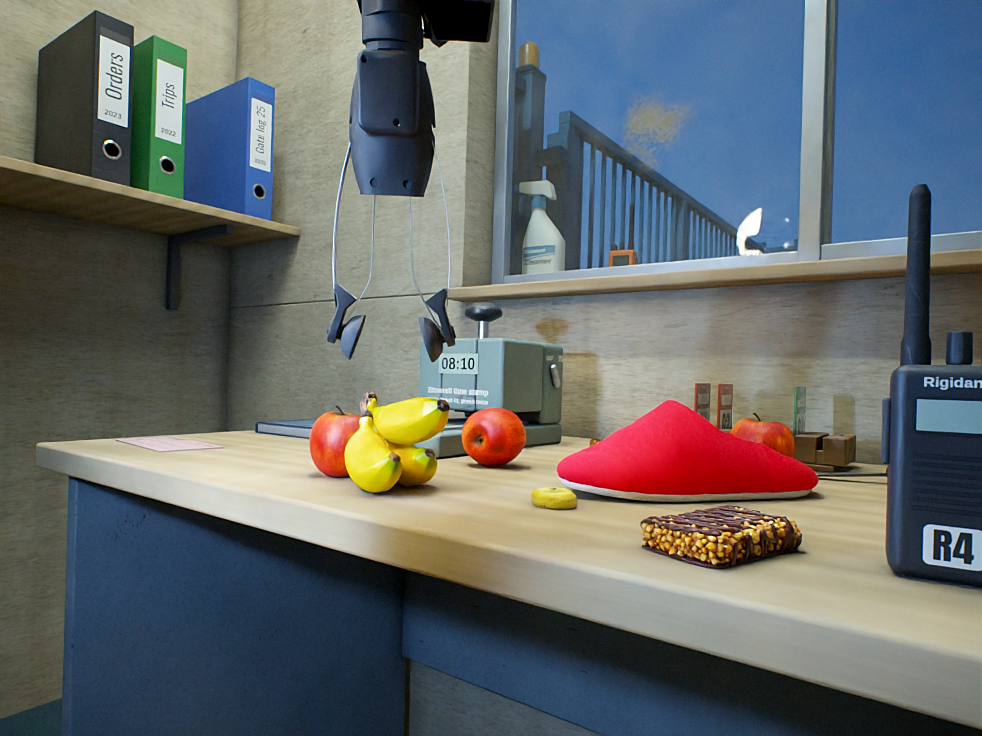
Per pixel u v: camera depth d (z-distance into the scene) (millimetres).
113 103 1208
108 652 831
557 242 1381
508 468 695
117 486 666
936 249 841
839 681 271
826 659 274
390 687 1248
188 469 626
